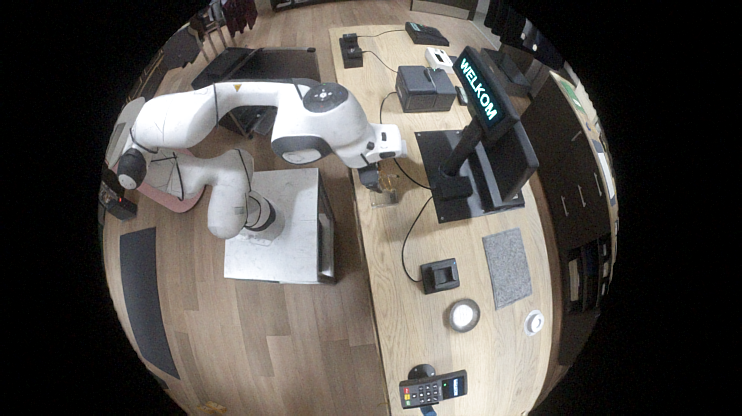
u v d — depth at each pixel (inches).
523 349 25.66
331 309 63.29
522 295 27.77
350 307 63.44
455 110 35.62
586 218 48.08
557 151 58.34
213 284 64.59
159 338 57.67
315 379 57.74
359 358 59.62
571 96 41.84
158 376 50.81
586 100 37.14
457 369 25.65
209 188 72.78
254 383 56.59
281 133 15.91
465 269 29.17
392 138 18.51
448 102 33.05
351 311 63.15
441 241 30.16
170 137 12.73
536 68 69.02
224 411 49.93
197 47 50.85
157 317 59.94
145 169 14.20
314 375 58.09
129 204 65.37
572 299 55.42
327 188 72.19
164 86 92.05
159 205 71.54
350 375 58.19
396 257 29.71
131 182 13.01
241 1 43.82
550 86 49.96
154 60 68.85
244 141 77.17
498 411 22.62
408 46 40.19
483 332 26.88
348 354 59.92
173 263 65.96
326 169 73.80
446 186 30.39
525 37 46.43
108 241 67.12
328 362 59.25
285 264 36.18
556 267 64.64
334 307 63.43
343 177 73.07
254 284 64.91
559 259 65.33
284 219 37.68
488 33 100.18
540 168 72.53
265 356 59.29
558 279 63.43
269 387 56.46
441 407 24.05
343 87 14.22
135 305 60.16
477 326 27.15
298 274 35.80
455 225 30.68
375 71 37.83
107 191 46.14
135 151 12.28
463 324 27.17
